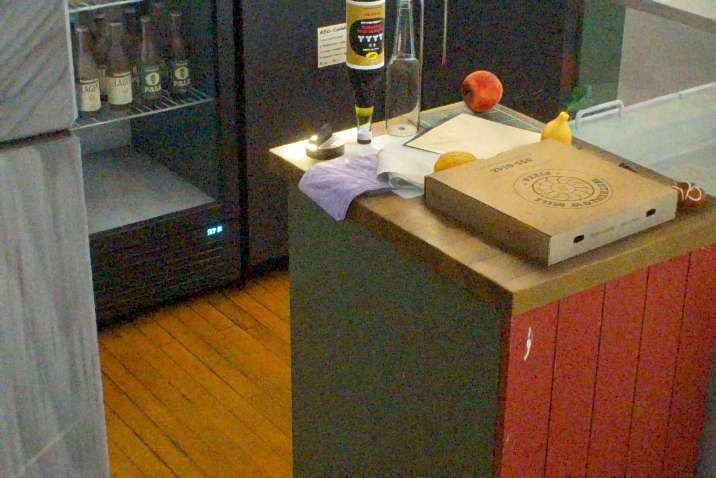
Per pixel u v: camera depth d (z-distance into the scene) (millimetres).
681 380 2096
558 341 1875
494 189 1941
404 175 2035
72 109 220
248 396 3207
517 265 1818
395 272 2006
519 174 1994
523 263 1823
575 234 1831
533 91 4103
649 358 2022
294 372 2361
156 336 3466
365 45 2122
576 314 1877
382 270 2035
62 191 224
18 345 230
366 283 2083
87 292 234
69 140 222
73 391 240
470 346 1892
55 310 232
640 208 1902
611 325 1935
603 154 2189
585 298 1876
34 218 223
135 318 3552
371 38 2118
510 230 1861
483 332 1857
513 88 4047
